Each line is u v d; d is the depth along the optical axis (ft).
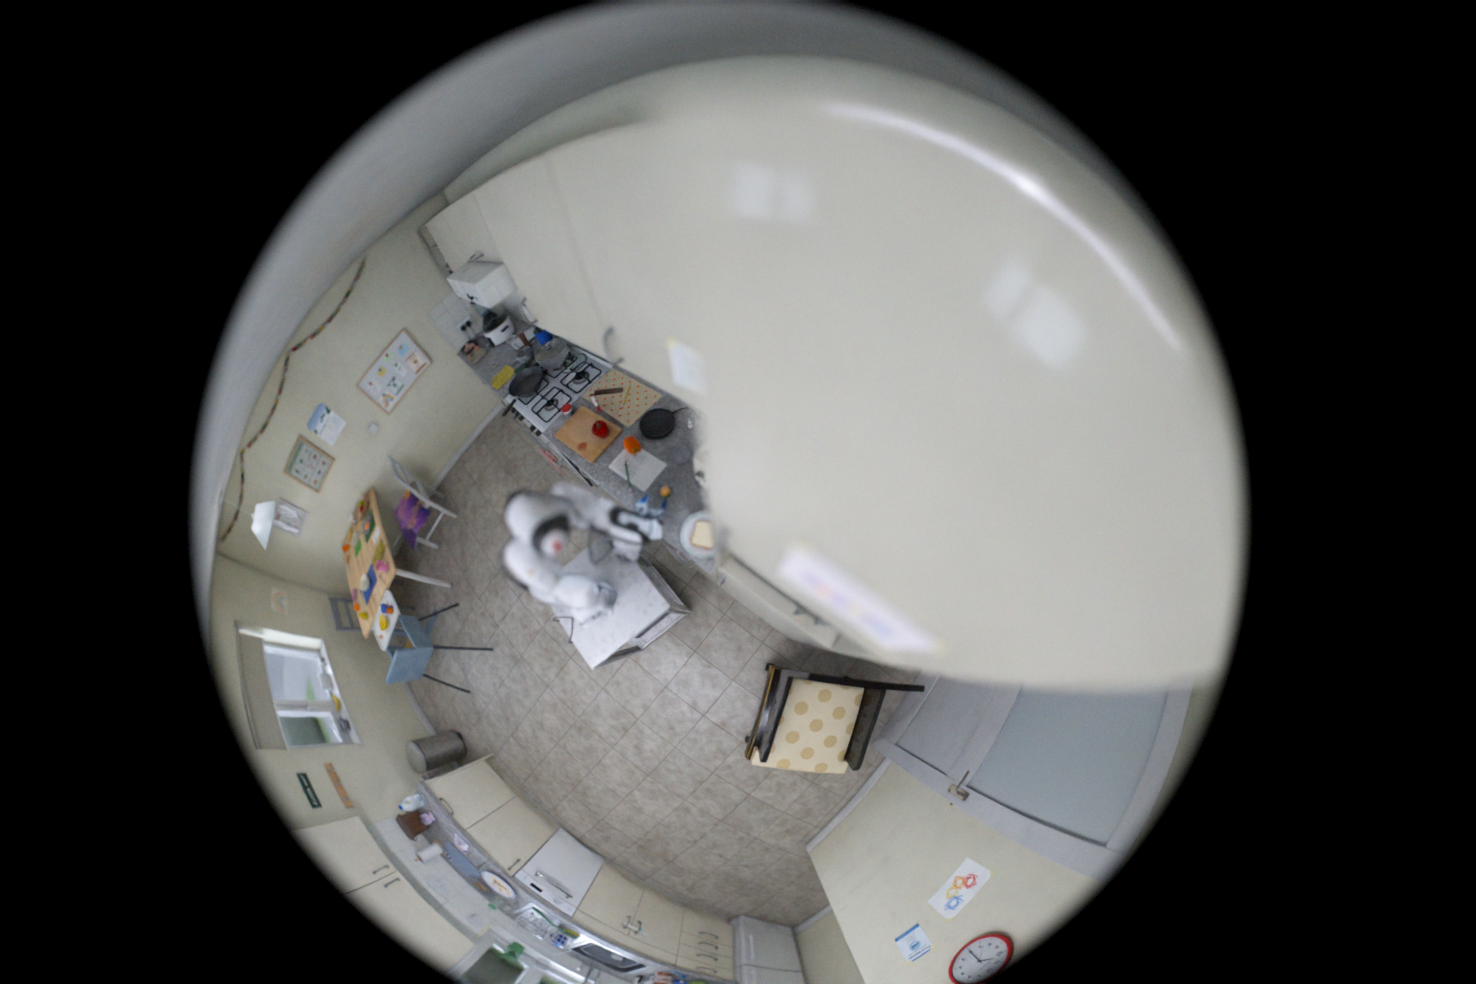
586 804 5.019
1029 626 0.597
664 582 6.492
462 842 2.094
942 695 4.739
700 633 6.564
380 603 4.267
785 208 0.300
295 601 2.482
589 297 2.139
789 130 0.168
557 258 1.819
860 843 3.526
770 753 4.570
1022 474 0.374
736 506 1.596
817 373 0.575
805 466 0.891
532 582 2.372
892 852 2.725
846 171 0.197
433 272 3.697
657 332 2.089
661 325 1.986
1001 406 0.330
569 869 3.227
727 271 0.477
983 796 1.989
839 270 0.352
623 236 1.340
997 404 0.334
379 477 5.497
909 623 1.263
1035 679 0.719
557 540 2.127
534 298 2.688
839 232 0.293
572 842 4.175
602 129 1.070
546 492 2.241
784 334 0.541
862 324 0.412
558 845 3.802
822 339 0.494
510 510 2.145
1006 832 1.138
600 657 3.778
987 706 3.362
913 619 1.197
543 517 2.103
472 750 5.224
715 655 6.402
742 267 0.451
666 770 5.478
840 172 0.202
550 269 2.013
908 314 0.340
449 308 4.874
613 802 5.099
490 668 6.132
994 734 2.740
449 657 6.128
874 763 5.343
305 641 2.360
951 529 0.632
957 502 0.558
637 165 0.807
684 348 2.069
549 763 5.369
